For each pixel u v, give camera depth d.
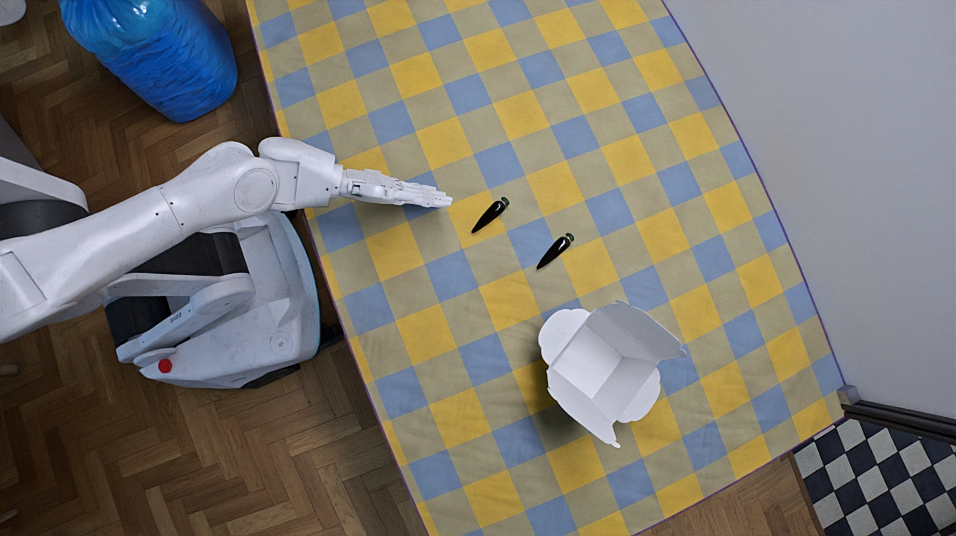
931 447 1.424
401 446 0.722
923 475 1.409
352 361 1.457
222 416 1.420
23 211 0.528
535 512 0.707
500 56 0.826
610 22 0.842
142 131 1.570
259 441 1.410
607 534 0.702
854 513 1.387
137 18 1.095
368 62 0.822
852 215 0.616
